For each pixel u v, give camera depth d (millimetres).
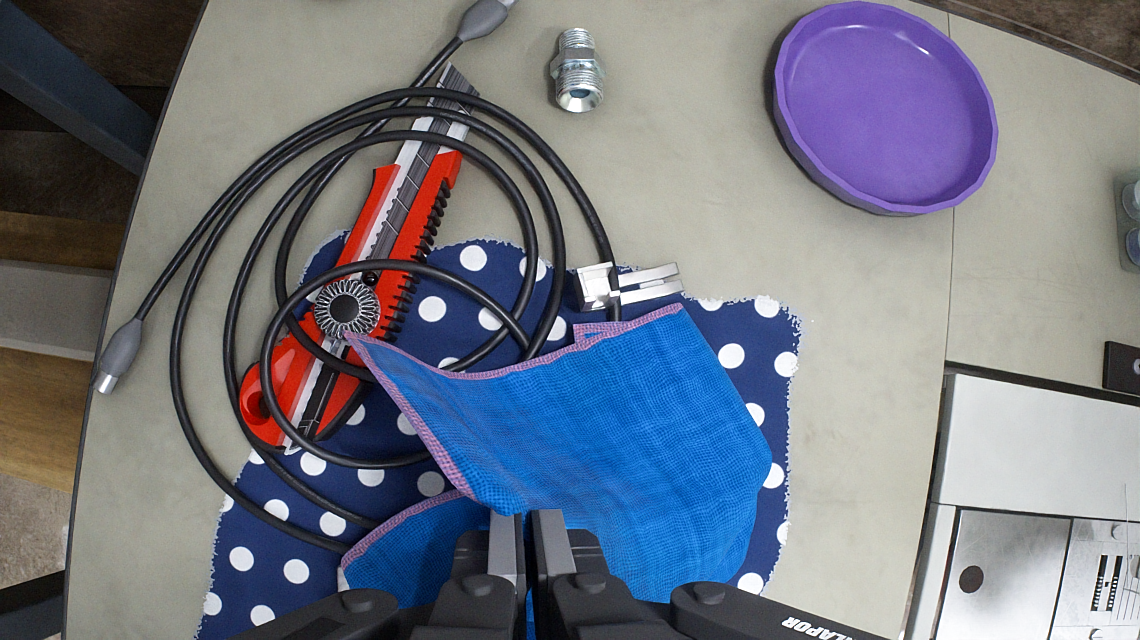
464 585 105
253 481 245
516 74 266
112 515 242
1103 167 270
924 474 252
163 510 243
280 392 235
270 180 258
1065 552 250
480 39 267
